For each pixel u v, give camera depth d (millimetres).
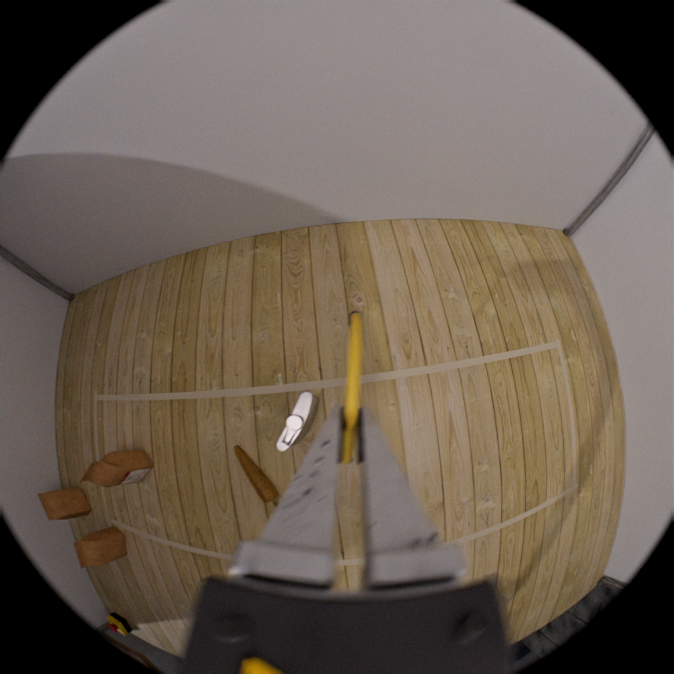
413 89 247
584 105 153
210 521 374
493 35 110
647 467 235
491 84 206
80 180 239
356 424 123
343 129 326
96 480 270
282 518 65
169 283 536
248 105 254
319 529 62
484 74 191
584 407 406
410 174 430
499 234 552
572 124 214
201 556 345
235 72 192
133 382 463
